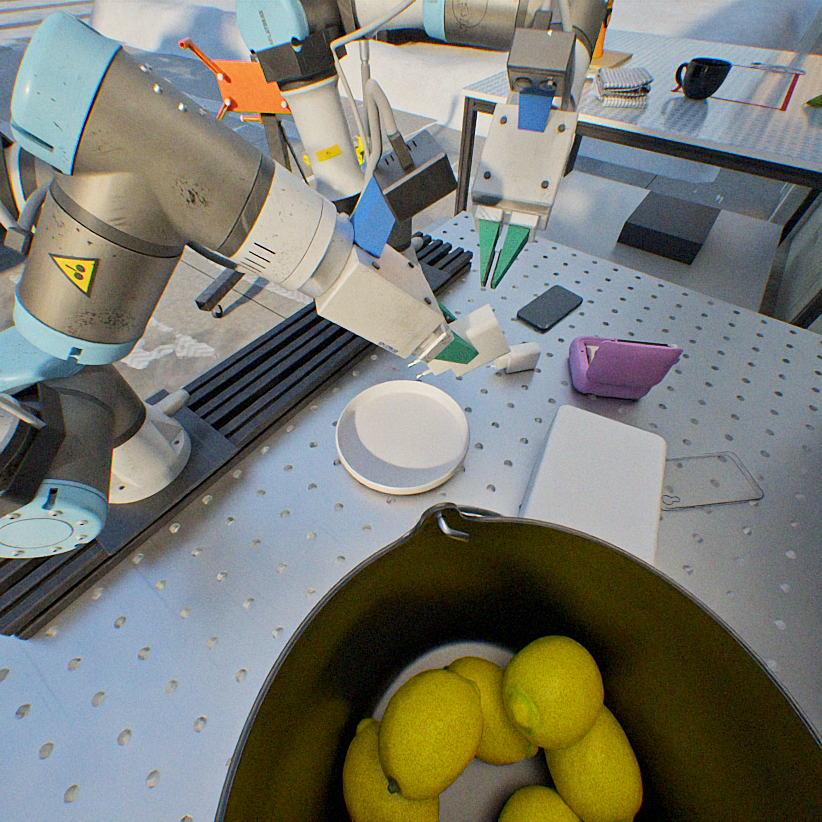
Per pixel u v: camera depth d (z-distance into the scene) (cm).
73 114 16.7
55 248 20.4
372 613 32.7
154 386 170.7
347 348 68.8
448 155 335.1
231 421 58.8
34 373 36.0
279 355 67.5
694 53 177.1
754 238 209.2
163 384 171.5
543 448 53.1
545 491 46.4
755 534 53.2
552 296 84.0
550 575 34.0
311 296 27.1
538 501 45.6
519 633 42.4
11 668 42.9
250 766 22.7
